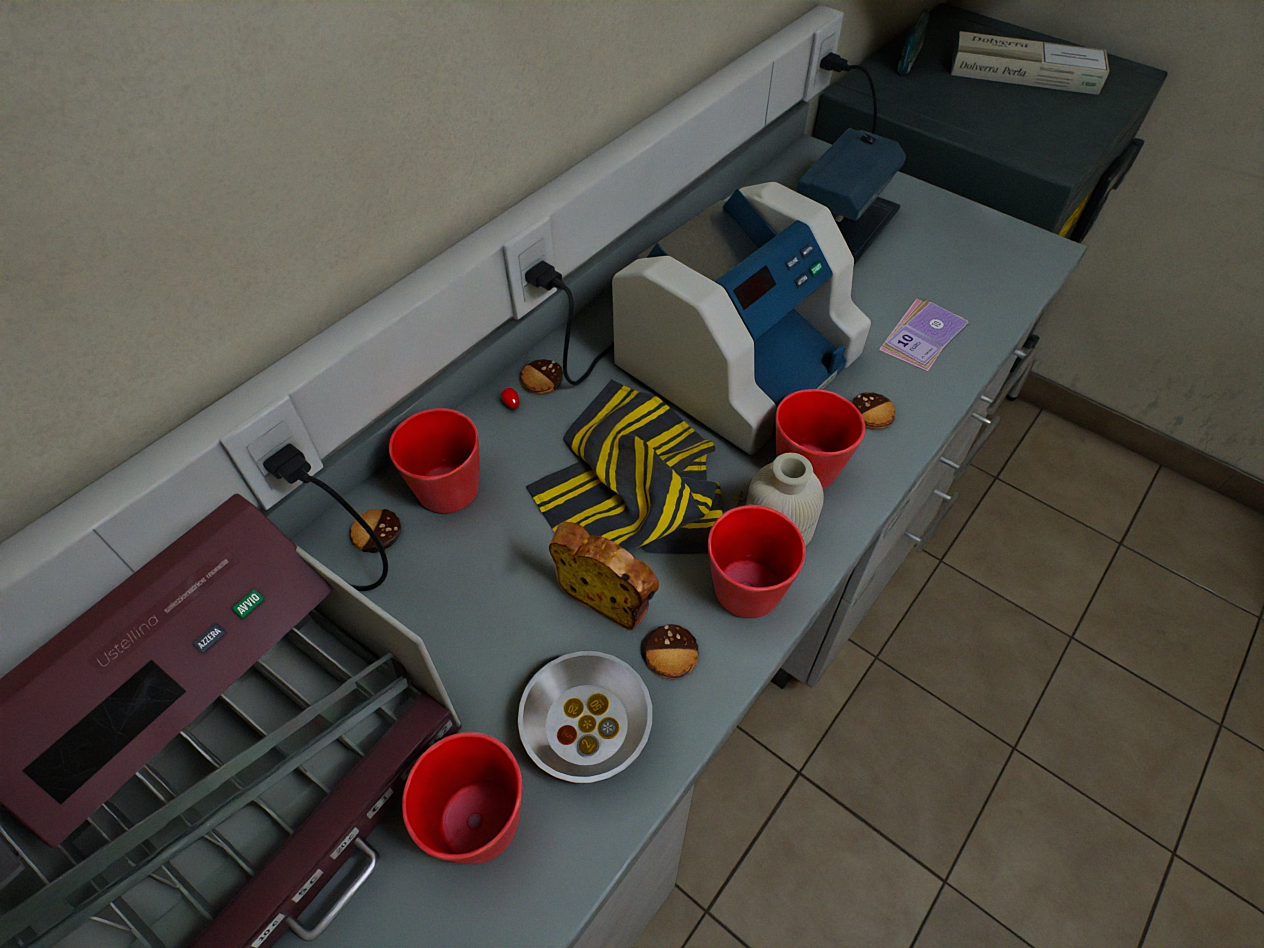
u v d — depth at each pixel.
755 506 0.915
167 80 0.640
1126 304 2.017
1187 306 1.928
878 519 1.021
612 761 0.820
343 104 0.773
